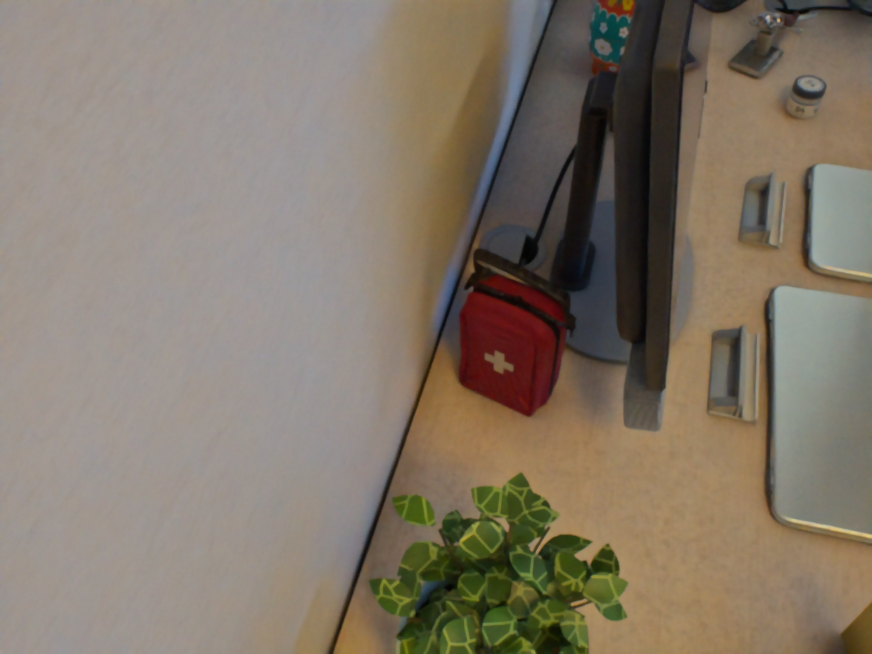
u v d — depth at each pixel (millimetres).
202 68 329
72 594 312
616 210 630
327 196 496
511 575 552
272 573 533
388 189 622
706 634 718
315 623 660
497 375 833
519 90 1177
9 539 270
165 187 319
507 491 542
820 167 1066
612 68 1183
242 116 370
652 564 758
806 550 763
